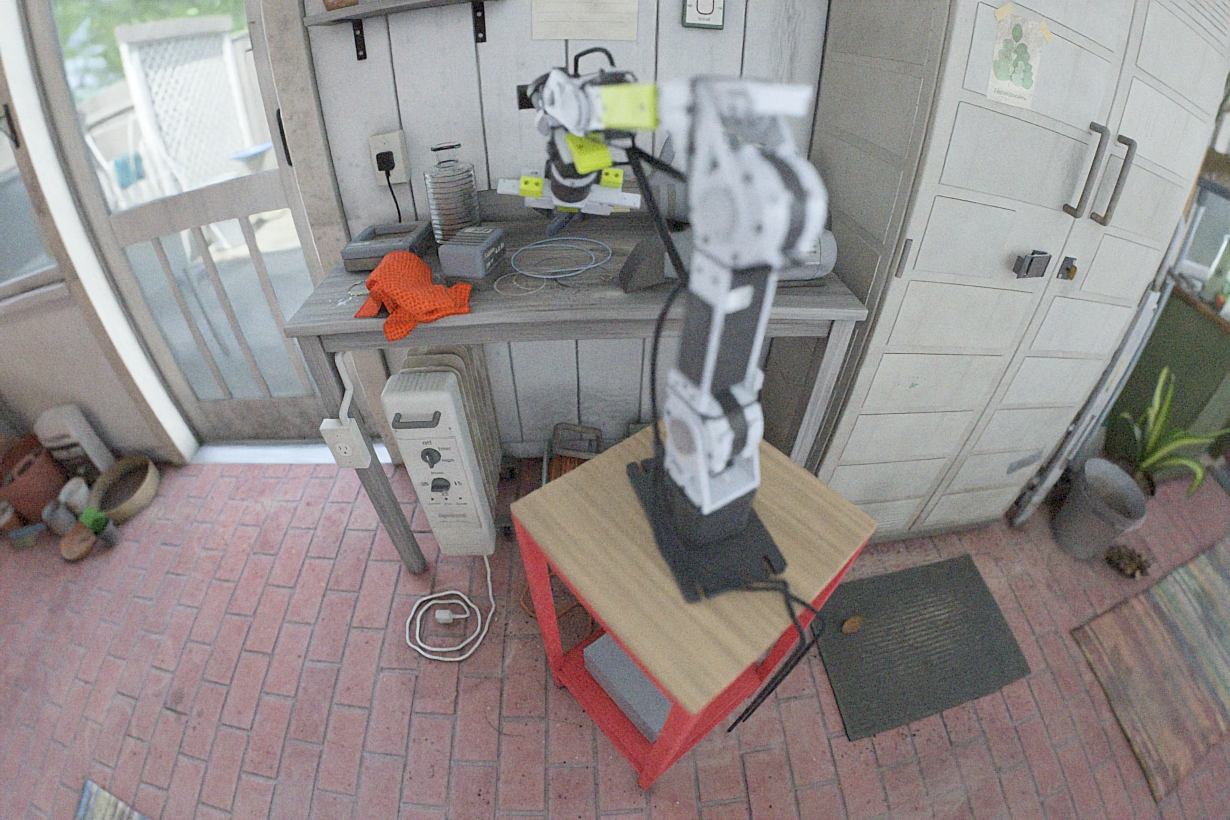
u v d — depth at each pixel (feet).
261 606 3.809
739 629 1.571
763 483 2.066
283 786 2.668
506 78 2.893
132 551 4.075
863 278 2.728
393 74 2.808
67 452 4.272
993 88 1.685
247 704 3.105
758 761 2.977
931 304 2.530
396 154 3.065
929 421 3.177
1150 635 3.071
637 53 2.819
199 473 5.020
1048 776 2.442
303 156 3.019
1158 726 2.380
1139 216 2.018
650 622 1.603
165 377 4.656
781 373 4.190
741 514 1.749
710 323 1.296
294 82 2.651
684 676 1.454
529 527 1.909
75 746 2.399
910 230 2.239
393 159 3.060
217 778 2.595
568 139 1.668
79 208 3.128
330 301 2.618
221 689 3.159
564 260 2.915
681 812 2.739
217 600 3.793
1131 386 4.632
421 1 2.206
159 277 3.891
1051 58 1.522
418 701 3.317
